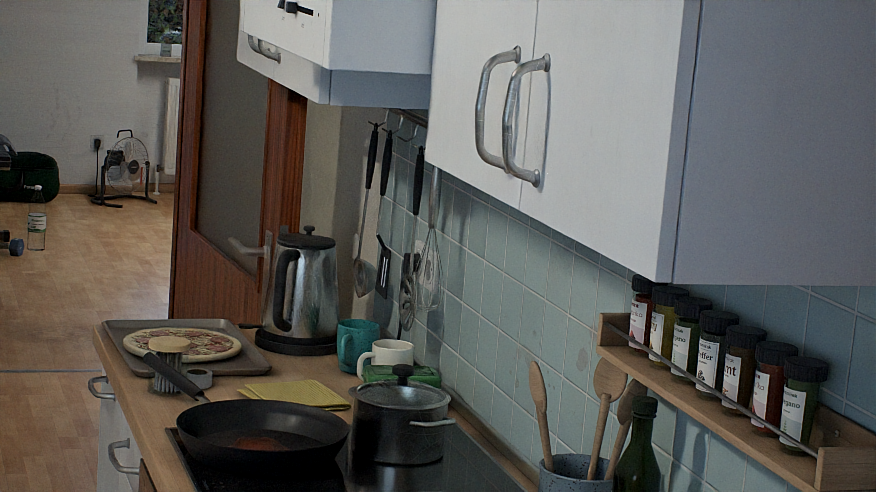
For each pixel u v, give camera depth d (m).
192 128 4.370
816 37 1.593
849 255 1.651
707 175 1.587
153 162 10.507
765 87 1.587
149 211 9.888
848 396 1.887
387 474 2.717
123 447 3.222
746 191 1.603
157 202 10.201
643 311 2.268
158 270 8.343
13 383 6.255
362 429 2.782
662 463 2.330
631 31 1.653
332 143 4.077
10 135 10.087
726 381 2.026
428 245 3.346
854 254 1.652
